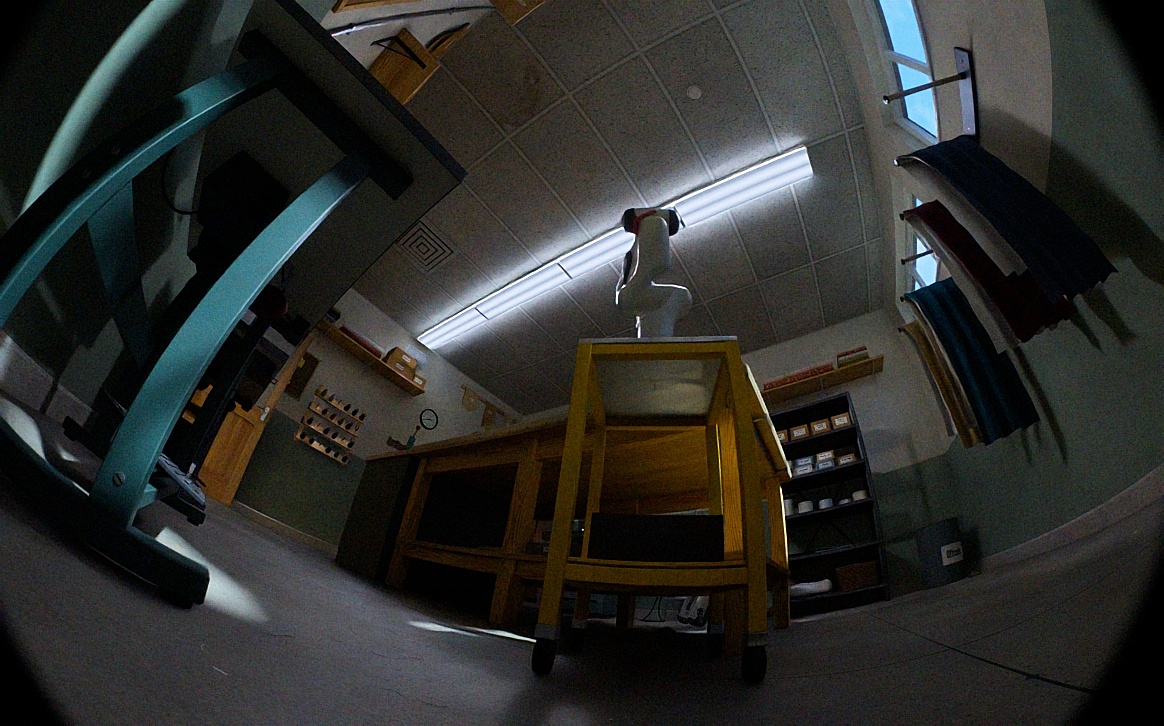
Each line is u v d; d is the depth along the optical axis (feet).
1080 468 1.528
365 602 2.482
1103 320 1.139
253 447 8.639
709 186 8.781
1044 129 1.311
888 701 0.544
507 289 12.637
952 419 4.297
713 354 2.655
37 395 0.801
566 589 6.876
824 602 7.183
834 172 7.720
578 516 7.908
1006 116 1.874
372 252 2.479
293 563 3.065
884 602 5.103
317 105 1.483
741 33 5.723
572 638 2.409
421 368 15.806
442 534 6.995
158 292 2.754
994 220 2.097
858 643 1.676
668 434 4.118
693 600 7.385
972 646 0.628
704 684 1.340
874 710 0.524
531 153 8.934
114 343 2.072
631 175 9.095
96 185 0.517
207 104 0.930
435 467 6.625
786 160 7.645
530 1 4.246
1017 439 3.332
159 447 0.679
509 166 9.293
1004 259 2.156
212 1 0.826
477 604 6.732
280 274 2.766
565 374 16.665
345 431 11.975
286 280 2.426
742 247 10.243
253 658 0.545
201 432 2.283
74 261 0.973
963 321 4.140
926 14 2.209
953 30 1.921
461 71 7.245
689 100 7.259
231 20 1.108
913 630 1.474
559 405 18.946
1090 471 1.302
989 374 3.414
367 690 0.704
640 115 7.773
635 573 1.773
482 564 4.533
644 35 6.224
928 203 3.901
